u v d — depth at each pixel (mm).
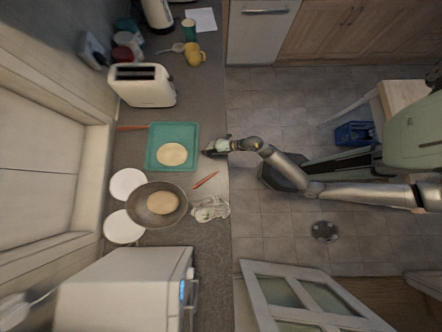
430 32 1485
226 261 676
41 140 552
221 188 741
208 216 708
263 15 1308
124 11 915
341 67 1931
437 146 388
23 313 366
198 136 776
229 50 1642
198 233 700
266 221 1568
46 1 487
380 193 436
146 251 627
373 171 727
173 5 973
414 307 1409
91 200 678
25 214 501
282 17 1326
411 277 1406
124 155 777
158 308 412
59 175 612
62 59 533
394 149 494
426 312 1401
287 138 1746
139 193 681
